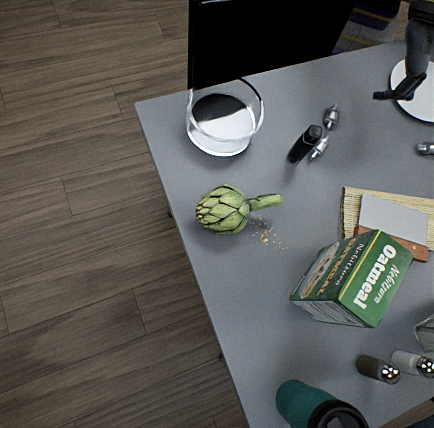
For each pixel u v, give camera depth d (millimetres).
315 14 777
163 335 1263
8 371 1156
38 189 1334
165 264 1333
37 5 1555
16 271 1243
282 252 649
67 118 1432
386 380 533
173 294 1308
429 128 783
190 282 1330
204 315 1305
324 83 771
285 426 568
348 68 794
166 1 1674
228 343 589
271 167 693
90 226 1328
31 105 1422
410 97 627
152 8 1650
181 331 1276
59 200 1336
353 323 482
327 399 449
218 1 674
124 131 1456
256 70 883
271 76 754
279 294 626
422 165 753
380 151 745
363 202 681
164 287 1309
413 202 710
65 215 1324
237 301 611
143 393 1201
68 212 1329
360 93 780
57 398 1157
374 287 458
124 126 1462
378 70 806
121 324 1250
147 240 1347
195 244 627
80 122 1436
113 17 1601
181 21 1656
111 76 1517
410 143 764
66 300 1243
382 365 544
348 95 773
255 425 561
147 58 1571
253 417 564
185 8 1681
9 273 1238
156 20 1635
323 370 602
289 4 728
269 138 711
